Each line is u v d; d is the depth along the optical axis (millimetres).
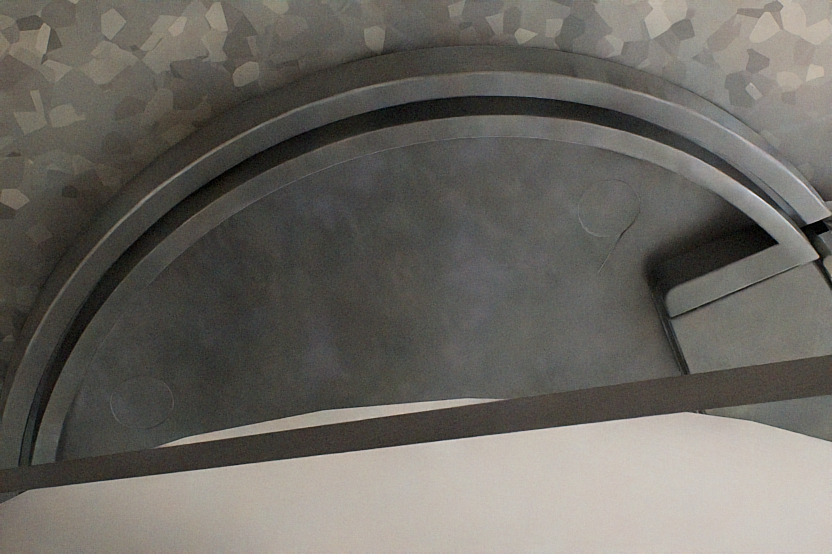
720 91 130
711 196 130
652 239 131
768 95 130
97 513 76
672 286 129
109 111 124
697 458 76
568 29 126
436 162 126
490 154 126
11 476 74
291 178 121
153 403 131
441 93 122
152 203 122
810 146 133
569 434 78
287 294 129
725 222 131
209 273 127
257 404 132
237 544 69
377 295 130
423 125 121
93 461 71
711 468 75
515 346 133
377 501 71
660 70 128
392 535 68
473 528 68
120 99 124
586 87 123
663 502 71
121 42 122
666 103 124
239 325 129
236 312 129
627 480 73
